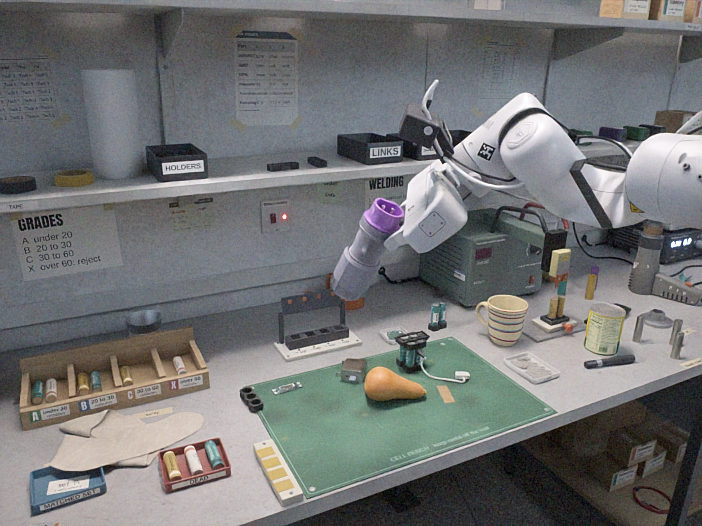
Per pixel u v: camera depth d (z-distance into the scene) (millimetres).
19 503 853
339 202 1544
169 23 1143
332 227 1561
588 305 1556
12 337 1282
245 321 1445
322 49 1422
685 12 1698
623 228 1965
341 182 1529
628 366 1252
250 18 1322
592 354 1302
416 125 717
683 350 1322
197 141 1358
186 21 1264
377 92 1526
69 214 1254
